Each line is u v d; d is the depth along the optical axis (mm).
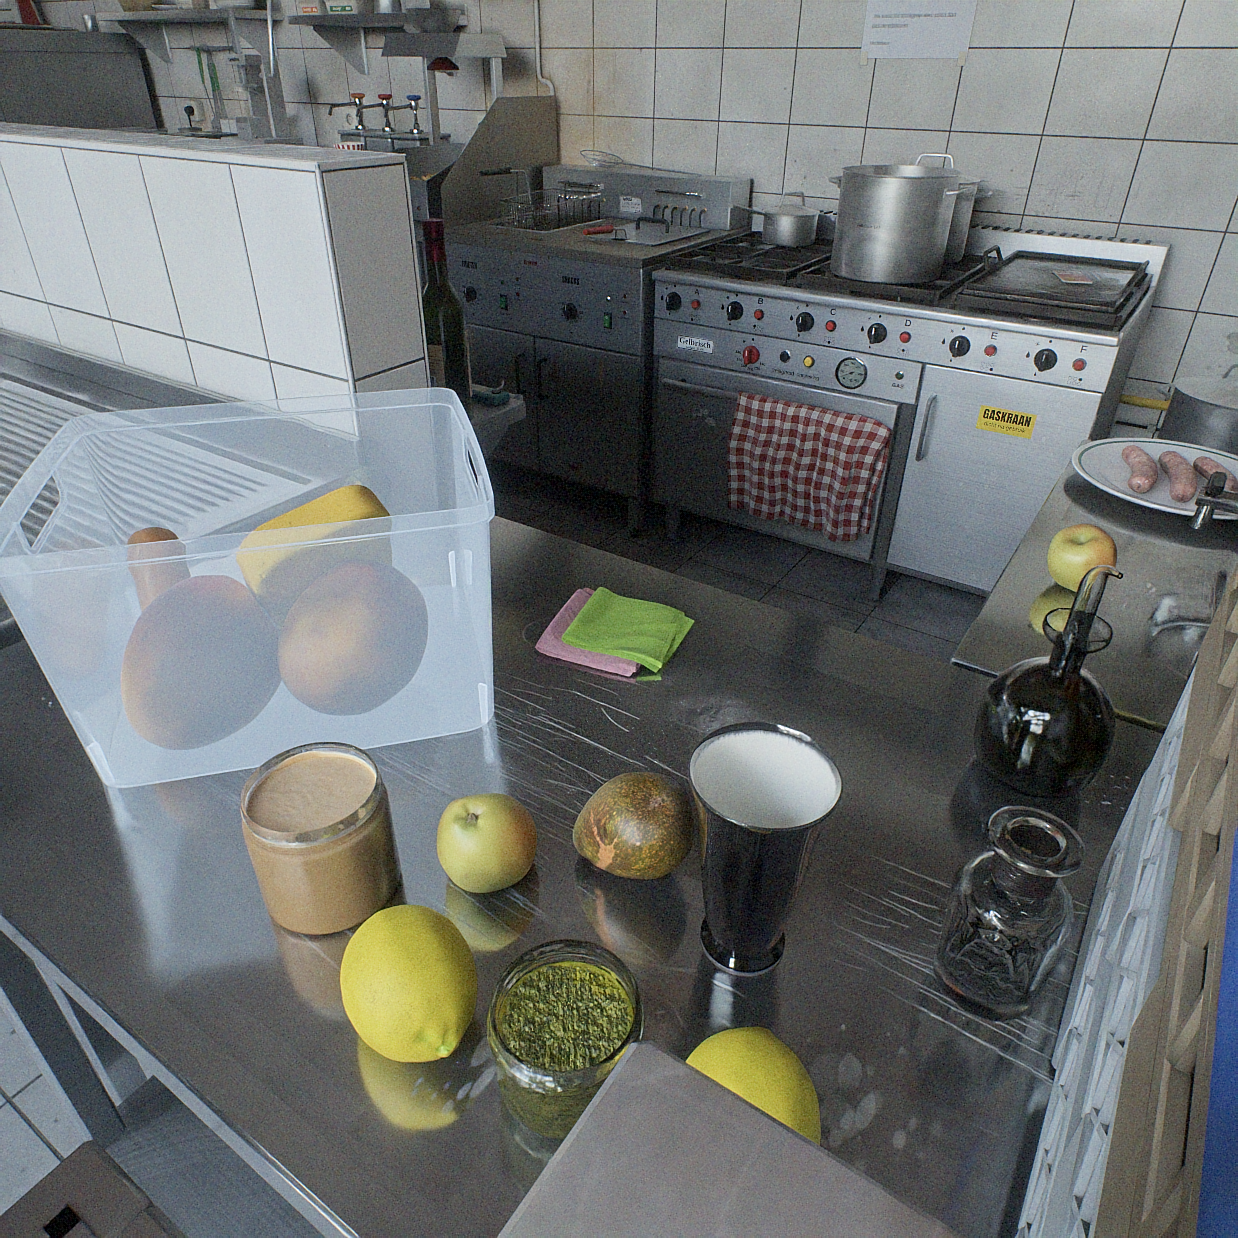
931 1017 532
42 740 742
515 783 702
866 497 2362
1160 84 2199
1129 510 1141
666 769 717
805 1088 435
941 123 2501
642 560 2820
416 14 2804
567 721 768
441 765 719
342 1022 526
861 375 2263
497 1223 436
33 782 699
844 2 2502
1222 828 282
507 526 1089
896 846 648
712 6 2703
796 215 2545
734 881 504
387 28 3397
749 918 521
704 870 527
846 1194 97
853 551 2485
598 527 3017
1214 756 356
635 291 2483
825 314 2248
